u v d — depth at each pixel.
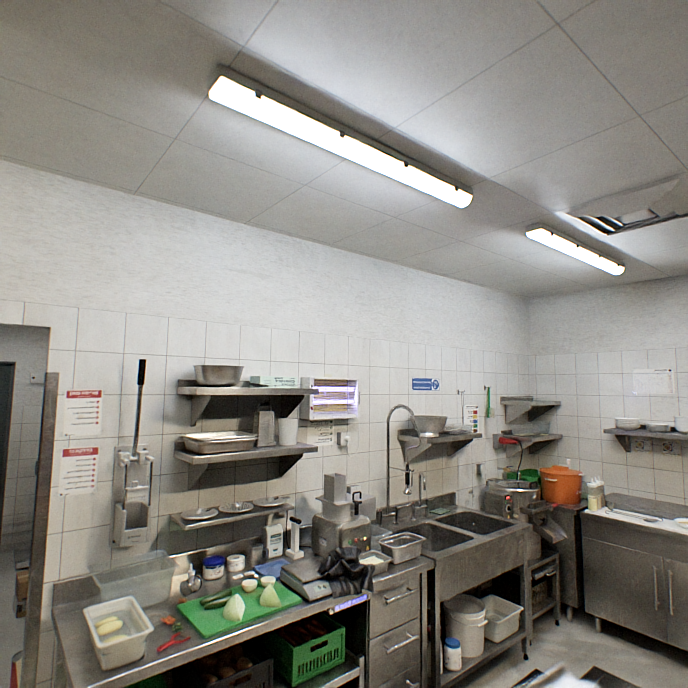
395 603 2.256
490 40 1.198
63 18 1.141
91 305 2.043
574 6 1.089
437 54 1.250
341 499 2.447
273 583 2.031
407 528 2.990
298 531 2.452
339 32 1.176
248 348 2.533
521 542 3.036
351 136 1.602
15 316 1.860
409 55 1.255
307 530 2.671
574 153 1.764
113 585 2.000
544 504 3.449
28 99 1.467
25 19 1.146
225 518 2.141
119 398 2.091
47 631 1.856
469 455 3.781
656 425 3.469
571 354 4.230
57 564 1.893
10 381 4.934
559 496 3.639
